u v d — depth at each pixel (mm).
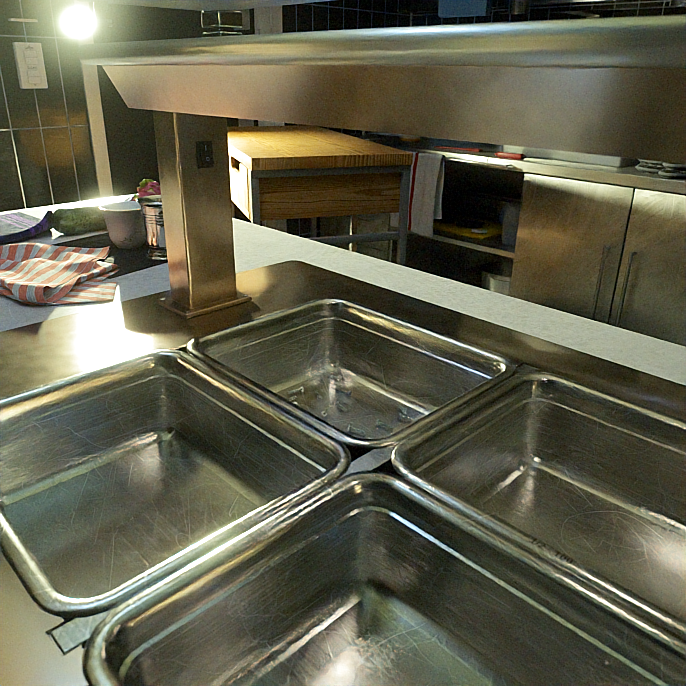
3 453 606
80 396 653
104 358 699
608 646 379
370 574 516
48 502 612
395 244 3036
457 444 588
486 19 3048
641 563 545
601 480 641
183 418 715
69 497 619
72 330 772
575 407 650
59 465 649
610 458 630
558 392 660
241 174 1859
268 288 931
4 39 2059
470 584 447
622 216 2159
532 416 676
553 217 2346
